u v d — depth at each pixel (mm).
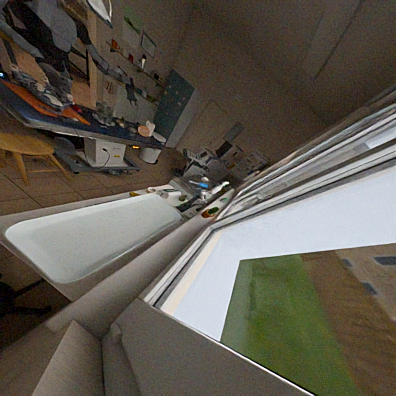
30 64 2260
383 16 837
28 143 894
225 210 965
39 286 736
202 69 2553
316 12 1067
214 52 2339
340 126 960
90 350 203
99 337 260
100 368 181
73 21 894
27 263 330
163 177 2365
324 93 1685
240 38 1985
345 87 1413
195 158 2163
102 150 1370
